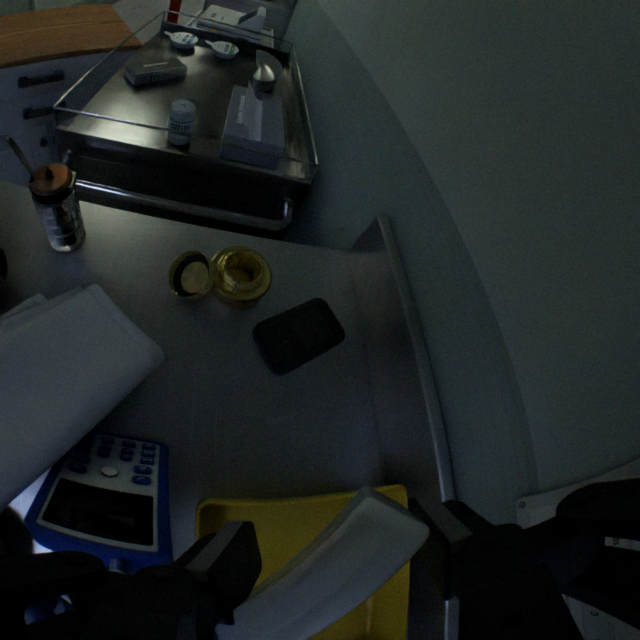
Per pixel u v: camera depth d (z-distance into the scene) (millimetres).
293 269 407
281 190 569
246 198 580
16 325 185
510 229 223
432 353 272
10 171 918
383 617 78
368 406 300
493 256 234
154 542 87
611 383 97
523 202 214
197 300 331
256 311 347
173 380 261
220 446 229
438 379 252
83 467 133
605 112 144
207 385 269
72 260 303
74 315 211
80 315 215
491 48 266
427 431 218
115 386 185
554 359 150
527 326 183
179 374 267
